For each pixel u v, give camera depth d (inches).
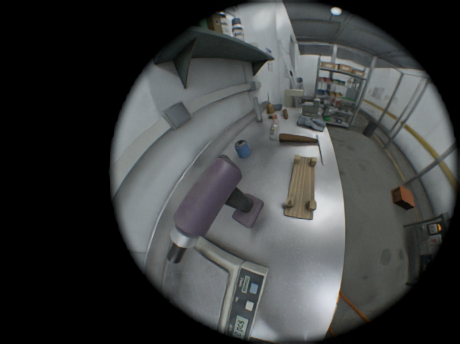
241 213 9.00
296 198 10.61
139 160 3.46
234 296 3.29
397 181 46.02
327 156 15.49
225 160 4.74
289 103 43.23
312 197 10.57
